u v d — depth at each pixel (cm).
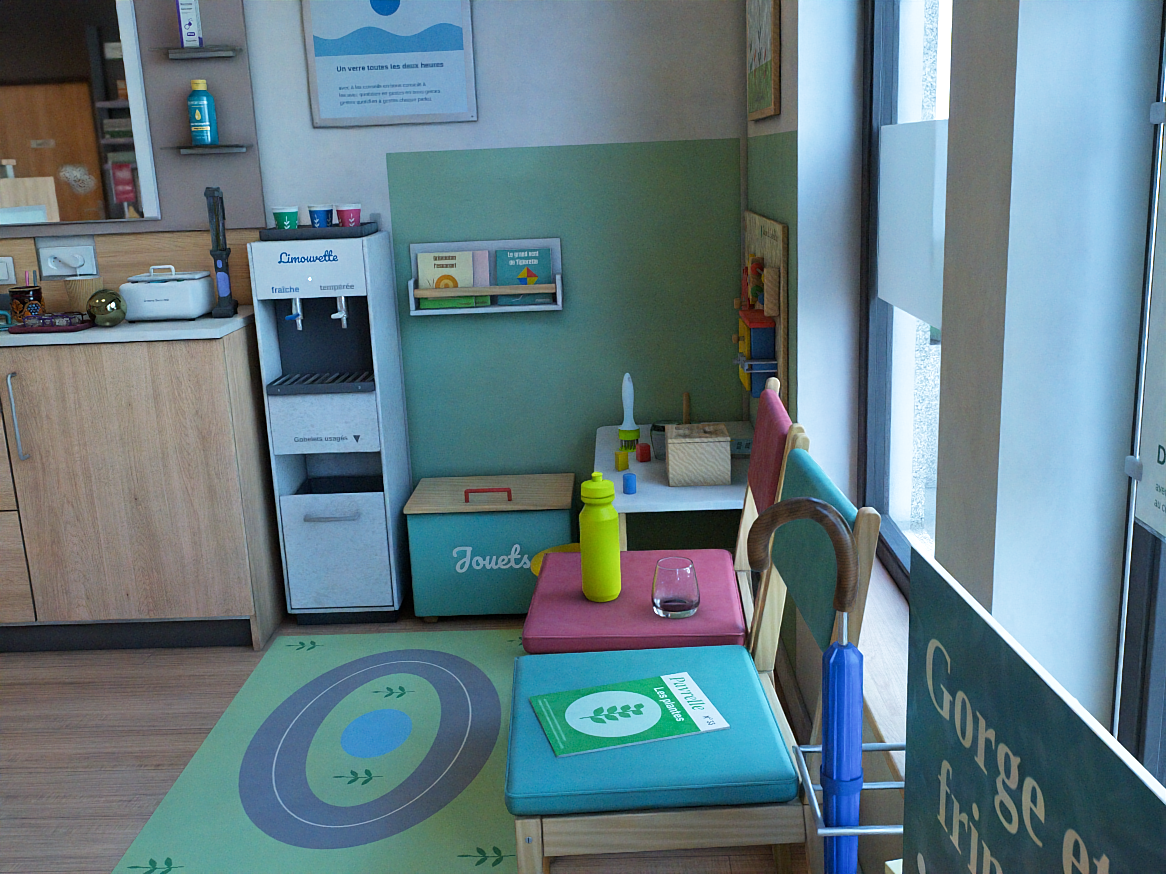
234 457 298.4
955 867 54.8
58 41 317.9
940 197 186.0
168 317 304.9
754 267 280.4
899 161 212.0
